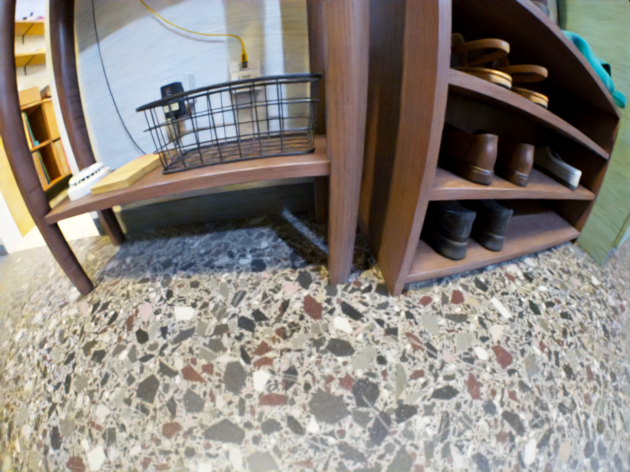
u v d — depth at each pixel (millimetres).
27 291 285
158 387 212
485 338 253
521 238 367
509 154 262
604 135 217
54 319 249
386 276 356
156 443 152
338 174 253
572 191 284
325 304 334
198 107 393
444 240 332
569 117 333
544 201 518
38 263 390
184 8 259
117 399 180
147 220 511
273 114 431
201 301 337
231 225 521
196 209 519
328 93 213
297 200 544
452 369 228
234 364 254
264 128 446
